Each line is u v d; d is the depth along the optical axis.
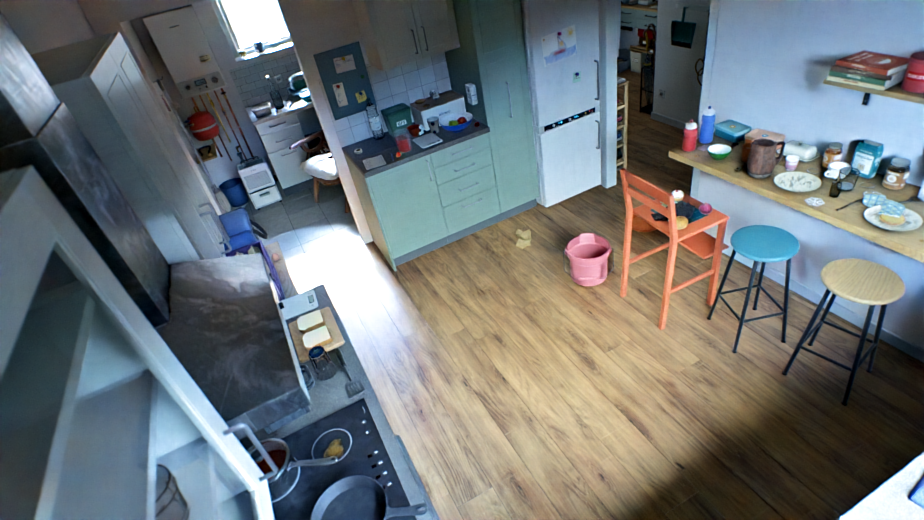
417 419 2.918
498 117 3.852
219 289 1.199
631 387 2.832
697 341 3.006
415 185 3.817
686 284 3.006
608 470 2.475
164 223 1.319
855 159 2.461
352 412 1.873
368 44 3.609
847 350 2.771
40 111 0.844
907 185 2.348
